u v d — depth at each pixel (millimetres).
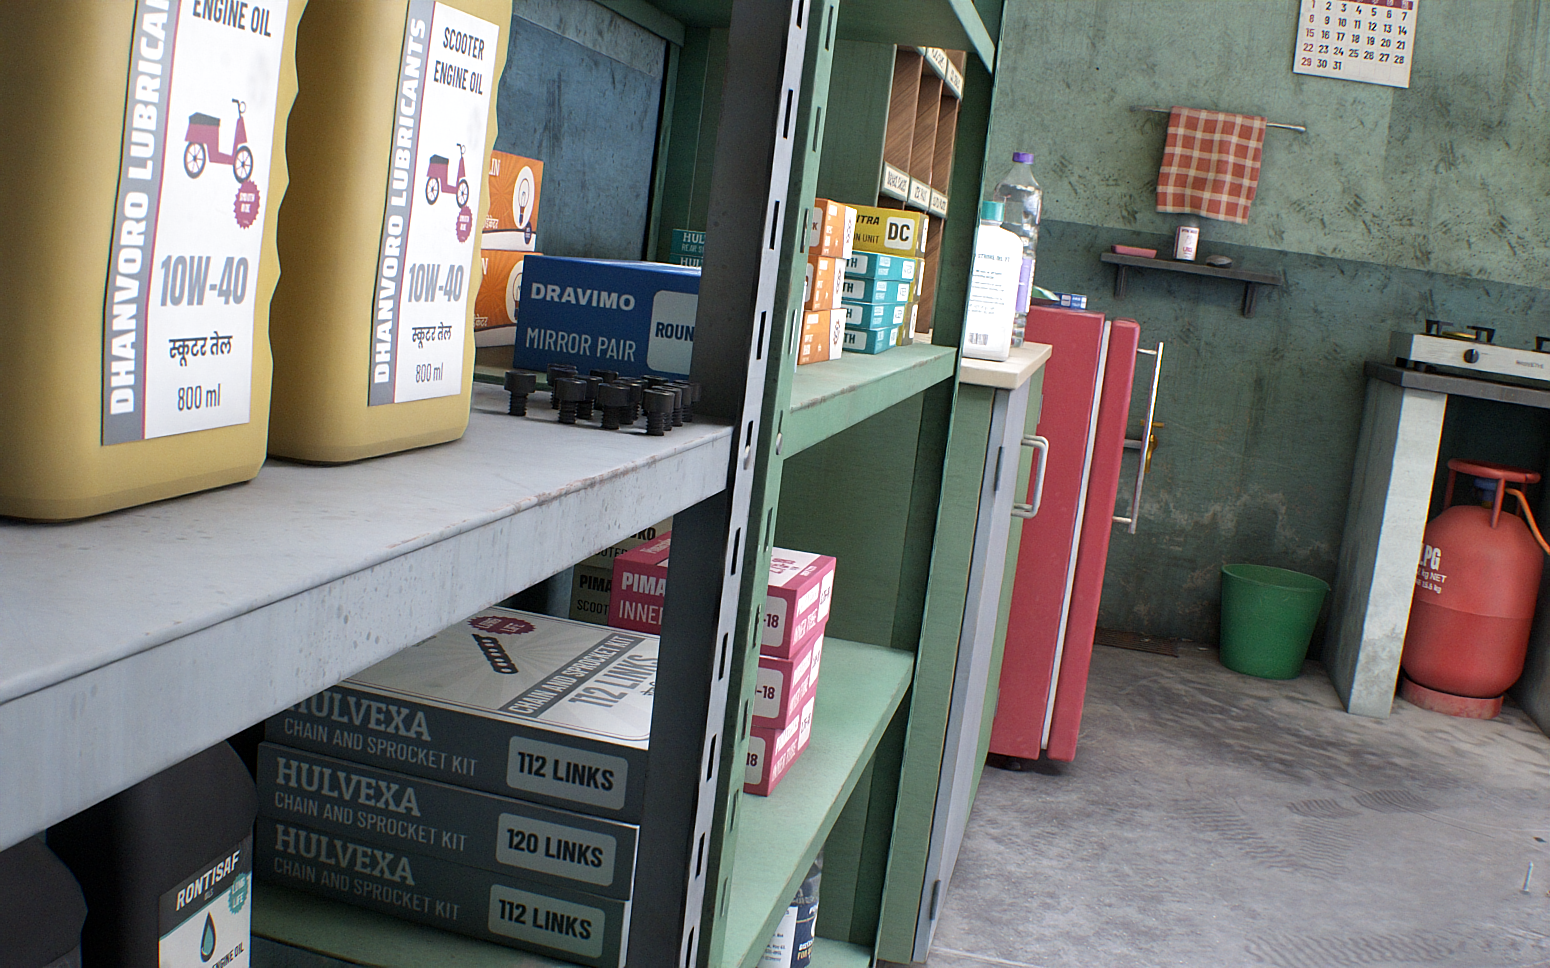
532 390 634
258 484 418
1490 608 3466
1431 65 3755
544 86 1350
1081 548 2705
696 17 1625
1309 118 3838
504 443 554
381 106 446
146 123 338
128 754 264
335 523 381
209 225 371
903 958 1817
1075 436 2684
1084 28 3935
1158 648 3907
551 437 584
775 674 1187
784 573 1231
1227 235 3915
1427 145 3780
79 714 248
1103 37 3927
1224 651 3793
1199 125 3827
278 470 443
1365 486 3685
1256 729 3255
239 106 375
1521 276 3763
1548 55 3686
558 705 916
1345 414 3899
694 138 1709
